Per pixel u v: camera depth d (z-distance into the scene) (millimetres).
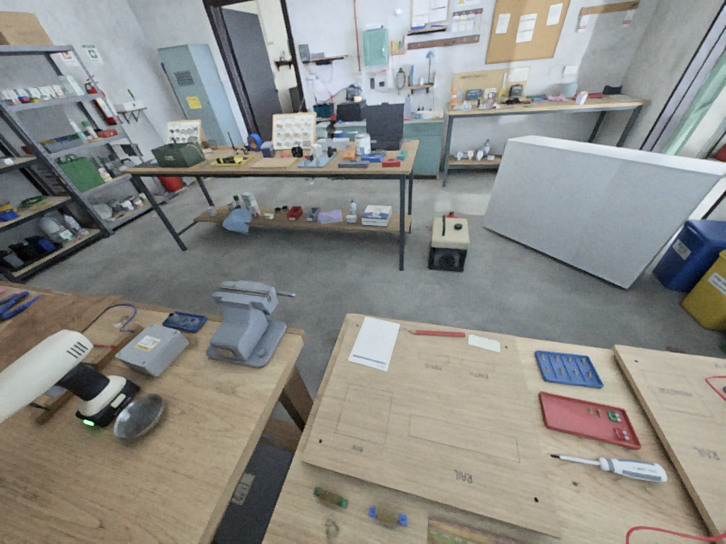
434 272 2095
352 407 574
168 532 395
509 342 662
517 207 2160
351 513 466
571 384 599
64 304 815
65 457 488
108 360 644
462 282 1979
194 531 394
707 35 1928
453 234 1962
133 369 624
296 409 741
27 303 826
